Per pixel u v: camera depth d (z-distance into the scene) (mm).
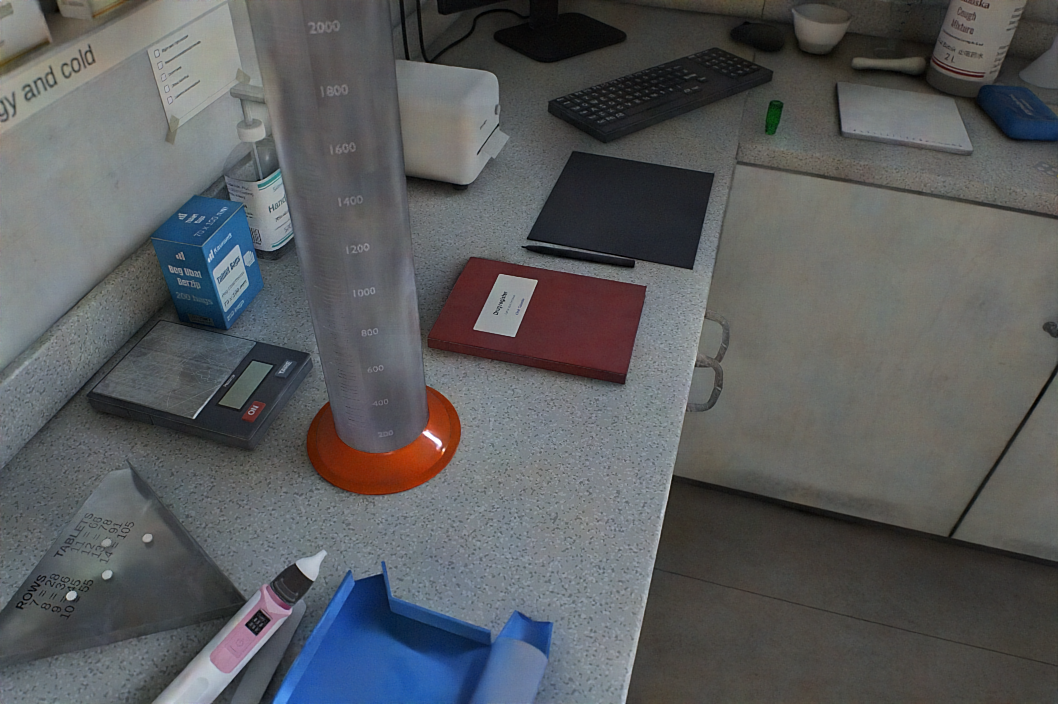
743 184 1236
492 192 1065
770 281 1337
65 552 633
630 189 1074
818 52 1462
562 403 775
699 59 1363
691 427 1615
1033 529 1531
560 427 751
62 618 590
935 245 1208
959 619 1586
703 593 1625
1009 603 1613
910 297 1279
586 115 1189
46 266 722
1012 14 1244
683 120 1240
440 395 775
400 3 1205
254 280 879
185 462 709
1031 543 1557
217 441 720
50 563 625
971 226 1171
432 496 688
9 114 405
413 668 549
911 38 1532
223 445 725
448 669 549
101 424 740
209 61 885
